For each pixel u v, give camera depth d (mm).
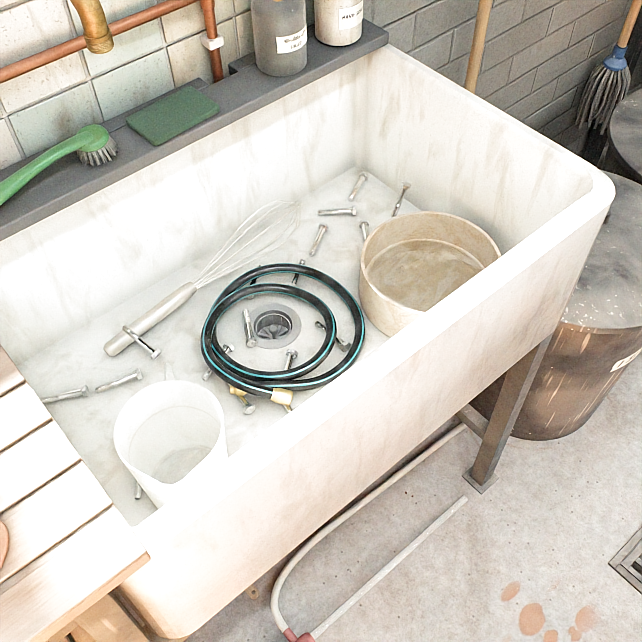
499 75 1562
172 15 910
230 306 1088
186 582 709
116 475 918
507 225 1059
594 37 1753
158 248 1071
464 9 1329
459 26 1352
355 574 1456
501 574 1452
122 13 862
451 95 1007
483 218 1094
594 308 1231
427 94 1042
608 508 1536
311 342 1044
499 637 1378
